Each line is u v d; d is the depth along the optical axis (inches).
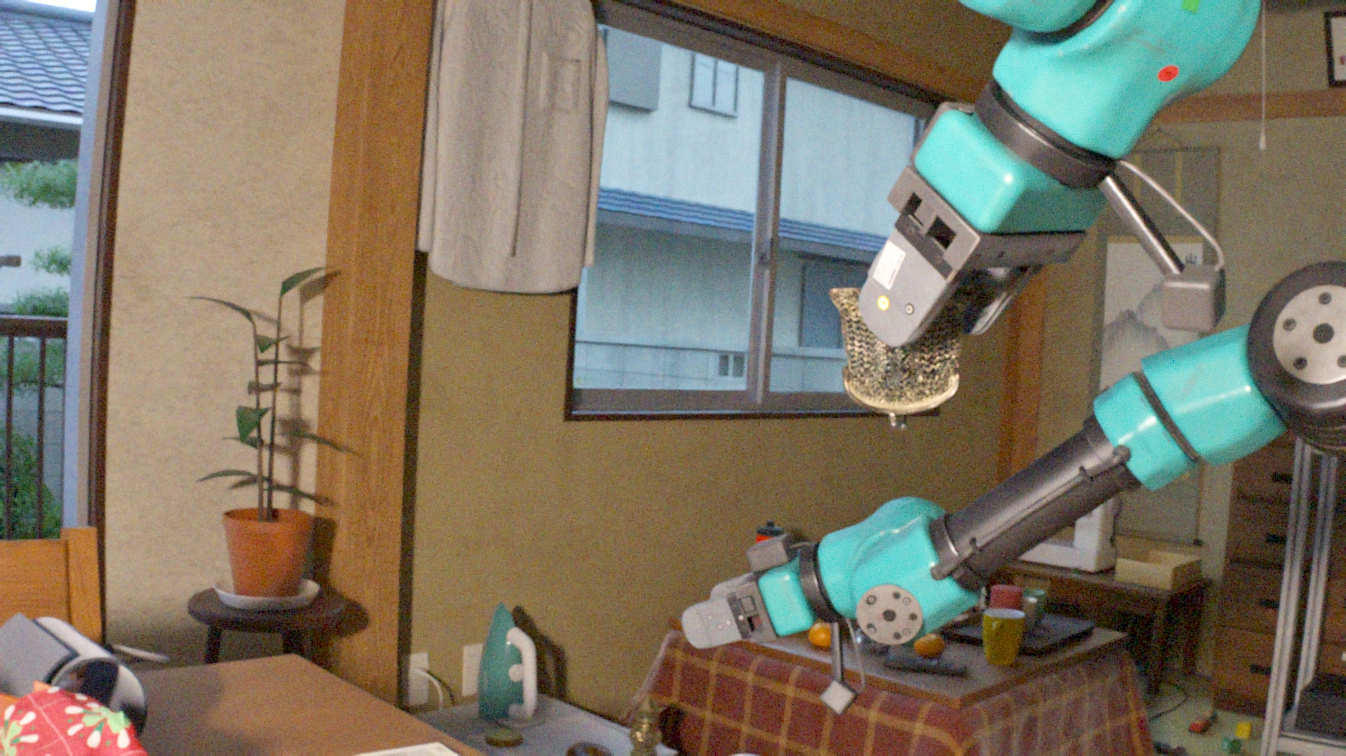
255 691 41.25
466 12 97.55
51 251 223.70
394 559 94.60
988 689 90.10
